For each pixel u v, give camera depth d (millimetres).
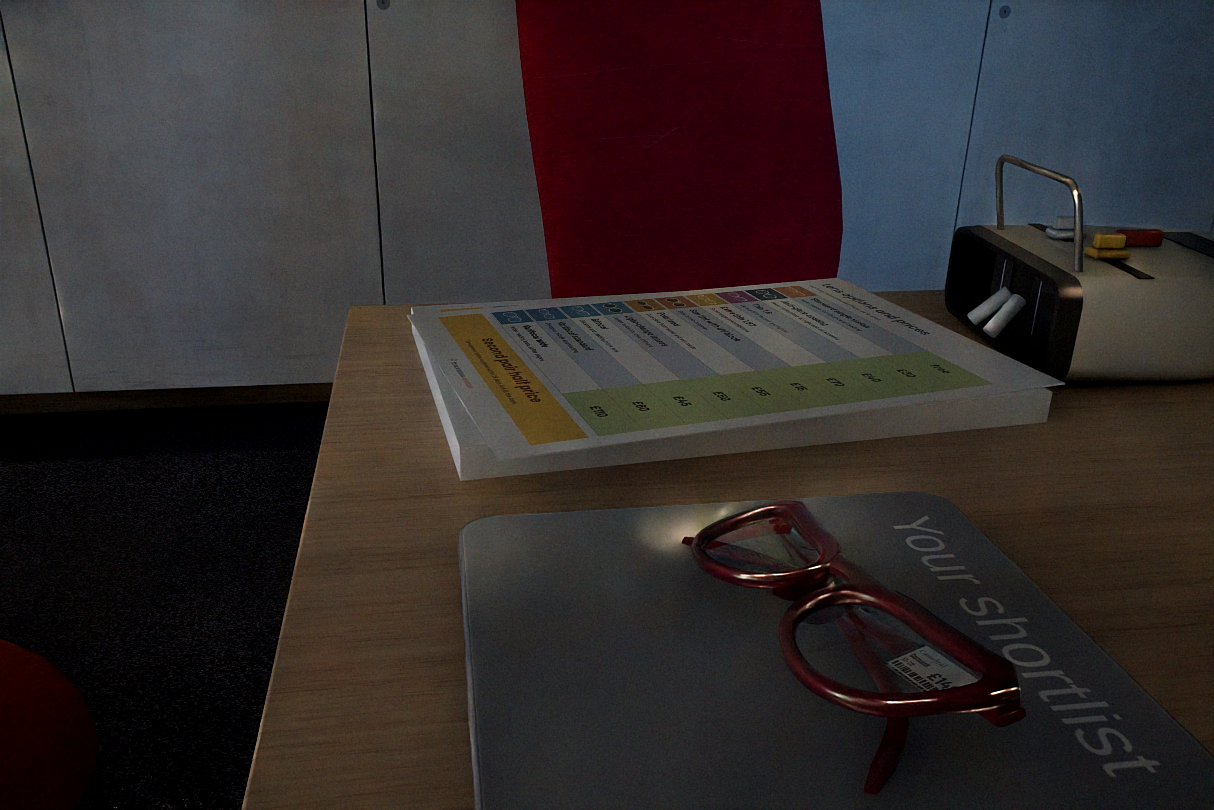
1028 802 265
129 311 1987
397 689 317
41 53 1801
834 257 1514
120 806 1249
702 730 287
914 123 2100
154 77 1842
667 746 281
